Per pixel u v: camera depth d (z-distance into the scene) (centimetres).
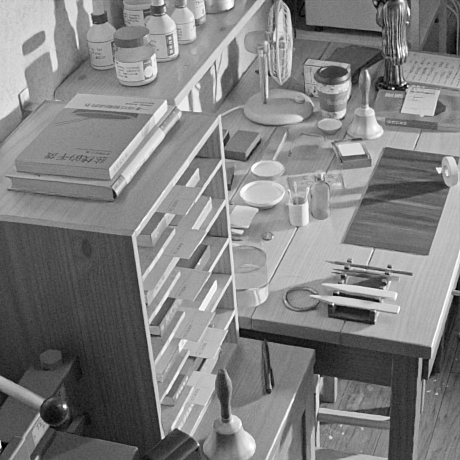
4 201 149.7
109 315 150.5
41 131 155.6
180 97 173.8
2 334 161.1
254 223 216.2
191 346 177.3
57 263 147.6
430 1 300.5
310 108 247.4
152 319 151.5
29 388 150.7
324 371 200.3
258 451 172.7
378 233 209.5
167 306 161.2
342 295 194.6
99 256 144.0
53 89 179.4
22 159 149.7
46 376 152.2
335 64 248.9
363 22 279.4
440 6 301.4
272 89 260.7
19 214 146.6
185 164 152.9
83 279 147.8
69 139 152.7
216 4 196.8
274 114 245.1
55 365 152.9
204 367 182.6
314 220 215.1
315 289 198.0
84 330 154.2
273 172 227.4
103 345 154.8
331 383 280.5
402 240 207.0
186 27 185.9
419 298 193.2
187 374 172.9
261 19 276.0
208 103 249.9
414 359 189.3
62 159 148.5
